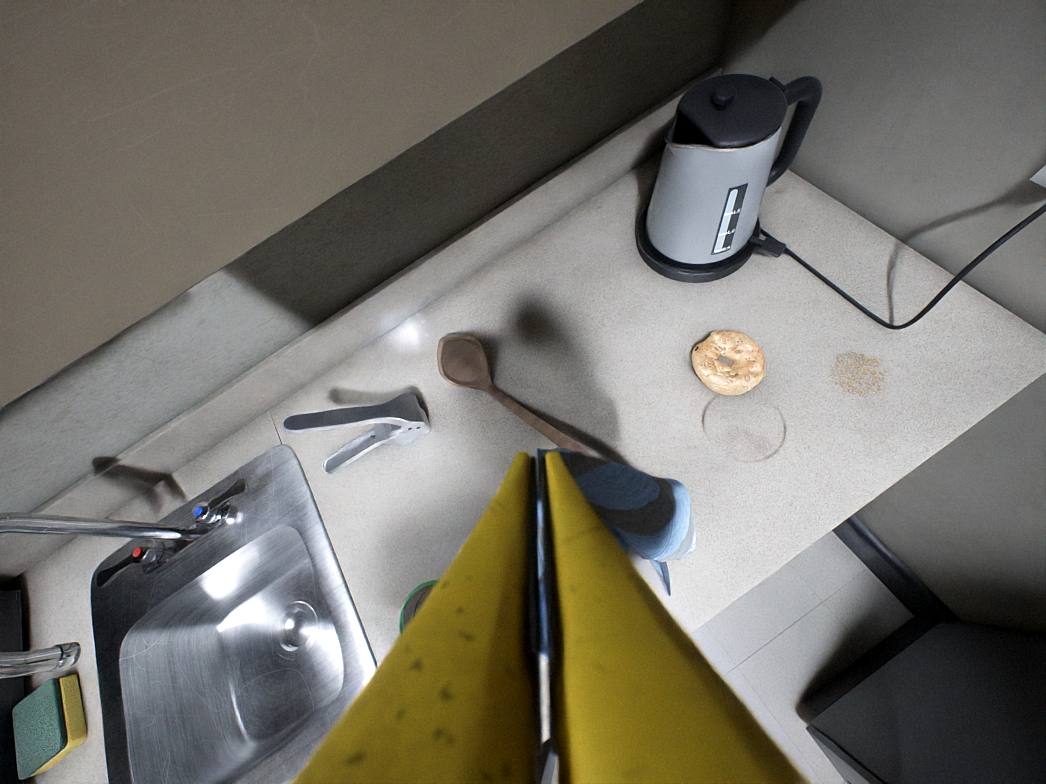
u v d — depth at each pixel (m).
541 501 0.088
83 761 0.562
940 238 0.570
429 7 0.155
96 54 0.121
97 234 0.153
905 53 0.490
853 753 0.850
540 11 0.177
